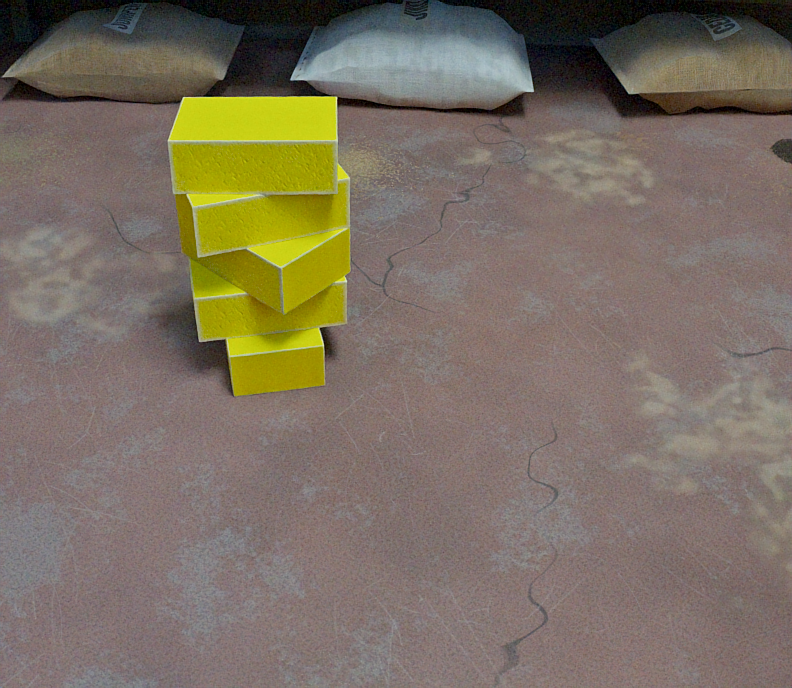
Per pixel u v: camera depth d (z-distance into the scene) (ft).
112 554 2.216
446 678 1.865
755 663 1.801
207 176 2.718
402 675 1.877
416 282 3.566
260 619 2.040
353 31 5.164
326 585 2.162
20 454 2.558
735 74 4.923
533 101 5.258
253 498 2.467
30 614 1.972
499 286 3.534
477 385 2.973
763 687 1.722
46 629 1.932
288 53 5.965
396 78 5.018
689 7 6.006
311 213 2.844
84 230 3.870
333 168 2.723
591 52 6.022
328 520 2.394
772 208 4.042
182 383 2.956
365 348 3.170
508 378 3.003
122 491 2.456
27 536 2.239
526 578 2.173
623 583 2.127
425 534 2.343
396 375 3.028
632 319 3.297
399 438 2.729
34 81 5.062
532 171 4.450
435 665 1.905
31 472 2.489
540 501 2.451
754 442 2.610
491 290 3.509
